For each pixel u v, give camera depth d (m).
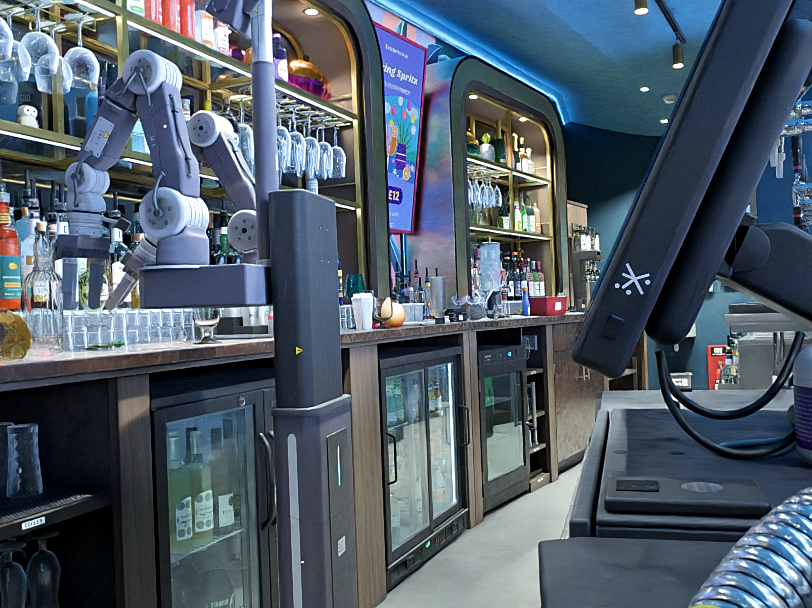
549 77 6.166
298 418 1.546
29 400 1.846
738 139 0.476
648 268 0.460
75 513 1.642
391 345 3.945
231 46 2.991
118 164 2.533
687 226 0.456
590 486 0.457
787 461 0.501
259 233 1.678
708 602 0.177
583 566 0.317
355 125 3.786
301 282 1.564
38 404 1.833
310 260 1.588
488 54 5.739
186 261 1.491
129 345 2.277
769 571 0.182
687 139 0.454
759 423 0.653
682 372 7.697
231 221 1.870
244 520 2.146
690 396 0.863
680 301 0.484
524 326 4.391
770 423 0.651
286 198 1.565
